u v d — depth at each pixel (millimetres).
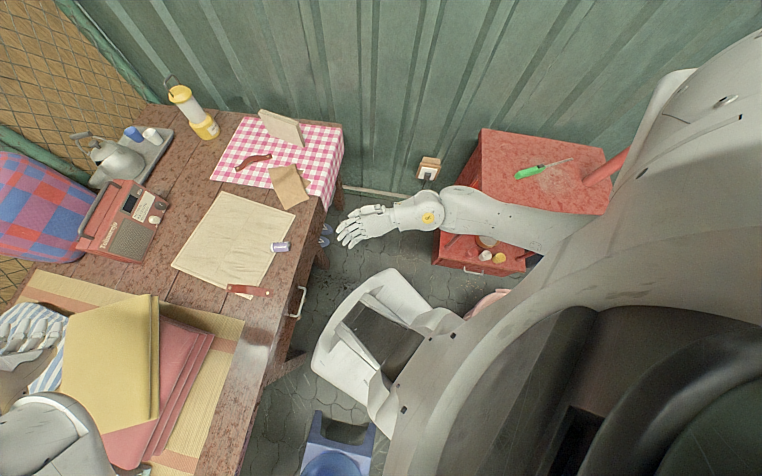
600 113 748
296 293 805
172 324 530
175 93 710
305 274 870
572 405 68
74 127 791
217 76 903
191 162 835
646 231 58
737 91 63
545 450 65
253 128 893
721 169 51
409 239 1387
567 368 77
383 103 890
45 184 573
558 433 66
